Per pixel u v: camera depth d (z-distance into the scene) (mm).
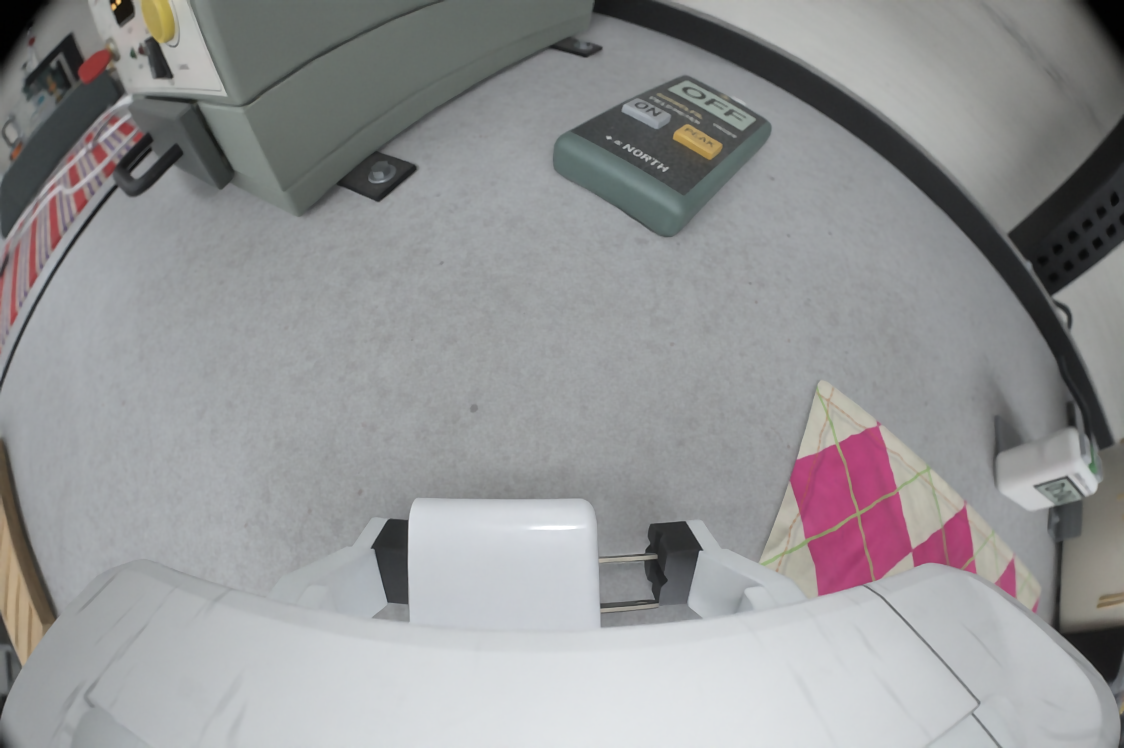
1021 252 198
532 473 122
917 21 160
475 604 83
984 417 157
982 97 171
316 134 118
